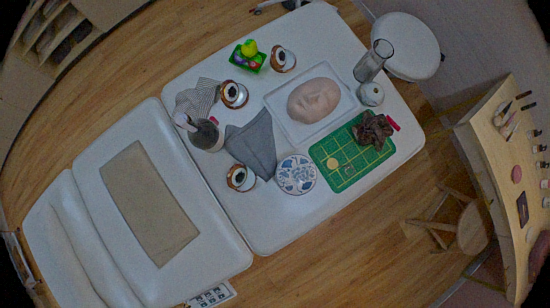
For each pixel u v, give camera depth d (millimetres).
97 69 1554
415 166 1493
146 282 816
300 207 854
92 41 1469
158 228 820
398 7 1272
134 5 1451
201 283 823
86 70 1554
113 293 805
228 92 830
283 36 920
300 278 1417
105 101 1526
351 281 1415
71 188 856
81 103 1525
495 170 731
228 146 841
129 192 833
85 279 758
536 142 746
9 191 1432
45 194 847
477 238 1007
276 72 903
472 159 842
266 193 858
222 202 868
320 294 1406
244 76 901
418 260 1427
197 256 832
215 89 866
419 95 1544
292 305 1397
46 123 1508
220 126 881
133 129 879
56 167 1472
